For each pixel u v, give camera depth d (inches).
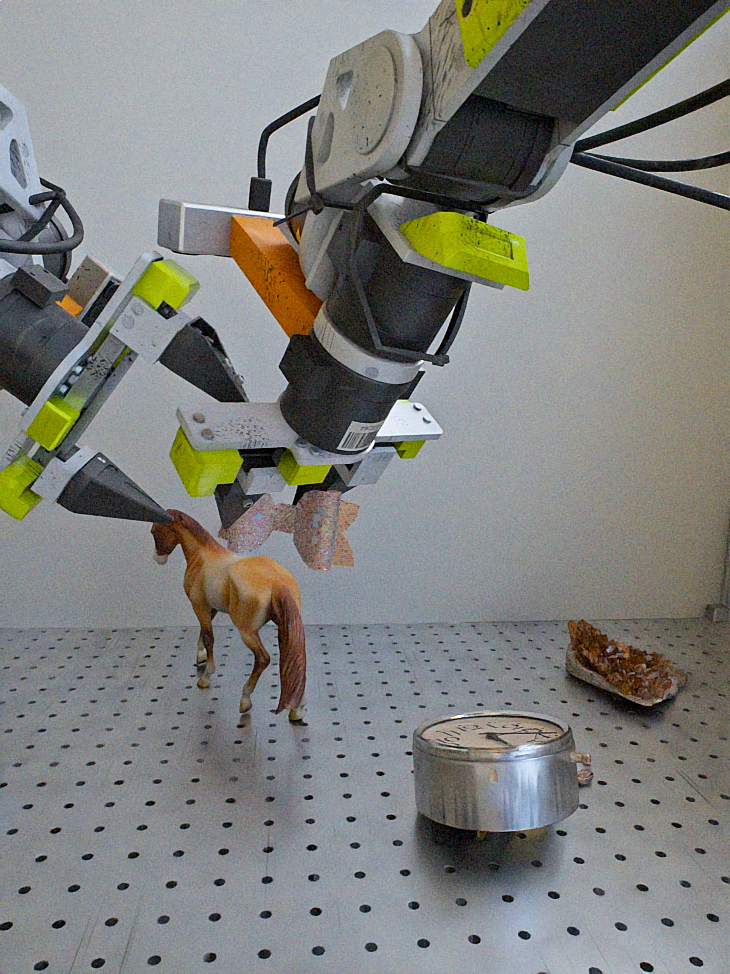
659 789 18.01
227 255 15.06
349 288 12.05
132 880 14.12
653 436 31.51
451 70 8.87
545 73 8.63
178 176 27.62
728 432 31.93
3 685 23.44
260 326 28.80
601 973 12.06
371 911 13.45
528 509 31.26
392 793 17.64
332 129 11.48
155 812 16.52
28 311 13.57
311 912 13.51
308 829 16.05
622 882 14.40
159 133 27.32
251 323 28.74
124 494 15.69
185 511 29.45
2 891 13.62
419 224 10.65
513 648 28.41
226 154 27.73
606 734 21.06
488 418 30.48
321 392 13.04
